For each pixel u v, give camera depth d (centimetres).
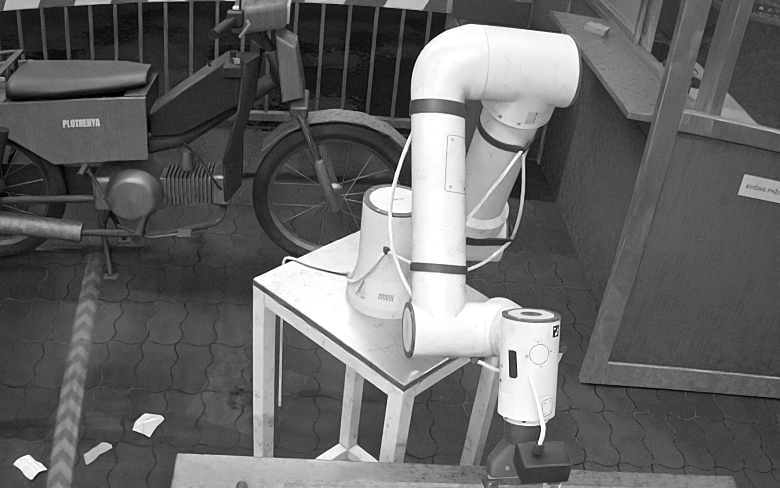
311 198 337.9
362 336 151.6
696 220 222.6
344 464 131.7
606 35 260.6
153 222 318.3
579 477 133.4
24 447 231.3
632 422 257.5
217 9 337.7
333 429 245.3
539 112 114.6
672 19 324.7
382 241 145.9
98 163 353.1
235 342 269.5
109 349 263.4
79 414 242.2
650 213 220.6
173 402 248.4
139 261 298.8
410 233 144.9
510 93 110.4
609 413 259.5
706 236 226.3
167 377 255.8
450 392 260.2
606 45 251.0
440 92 108.3
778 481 244.3
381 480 129.9
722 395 271.3
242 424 244.1
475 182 133.8
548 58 107.0
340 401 253.7
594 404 261.9
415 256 115.5
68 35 341.2
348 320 154.6
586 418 257.0
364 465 131.9
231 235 314.1
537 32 108.5
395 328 153.9
